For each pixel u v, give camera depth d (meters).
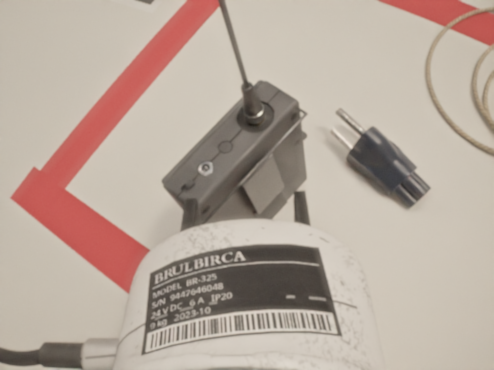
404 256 0.225
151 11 0.335
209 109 0.288
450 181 0.232
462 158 0.235
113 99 0.312
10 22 0.380
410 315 0.214
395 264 0.225
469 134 0.238
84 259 0.272
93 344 0.127
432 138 0.243
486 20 0.261
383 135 0.228
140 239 0.267
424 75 0.259
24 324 0.267
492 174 0.227
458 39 0.261
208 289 0.111
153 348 0.104
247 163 0.179
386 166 0.227
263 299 0.106
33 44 0.359
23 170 0.311
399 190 0.229
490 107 0.240
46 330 0.261
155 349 0.104
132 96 0.308
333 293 0.111
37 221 0.291
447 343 0.204
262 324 0.101
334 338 0.100
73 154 0.303
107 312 0.256
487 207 0.222
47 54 0.349
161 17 0.330
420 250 0.224
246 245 0.120
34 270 0.279
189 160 0.181
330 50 0.282
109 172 0.290
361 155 0.233
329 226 0.241
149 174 0.282
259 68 0.290
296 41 0.291
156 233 0.266
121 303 0.256
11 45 0.367
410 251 0.225
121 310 0.254
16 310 0.272
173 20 0.326
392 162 0.225
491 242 0.215
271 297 0.106
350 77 0.271
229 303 0.106
